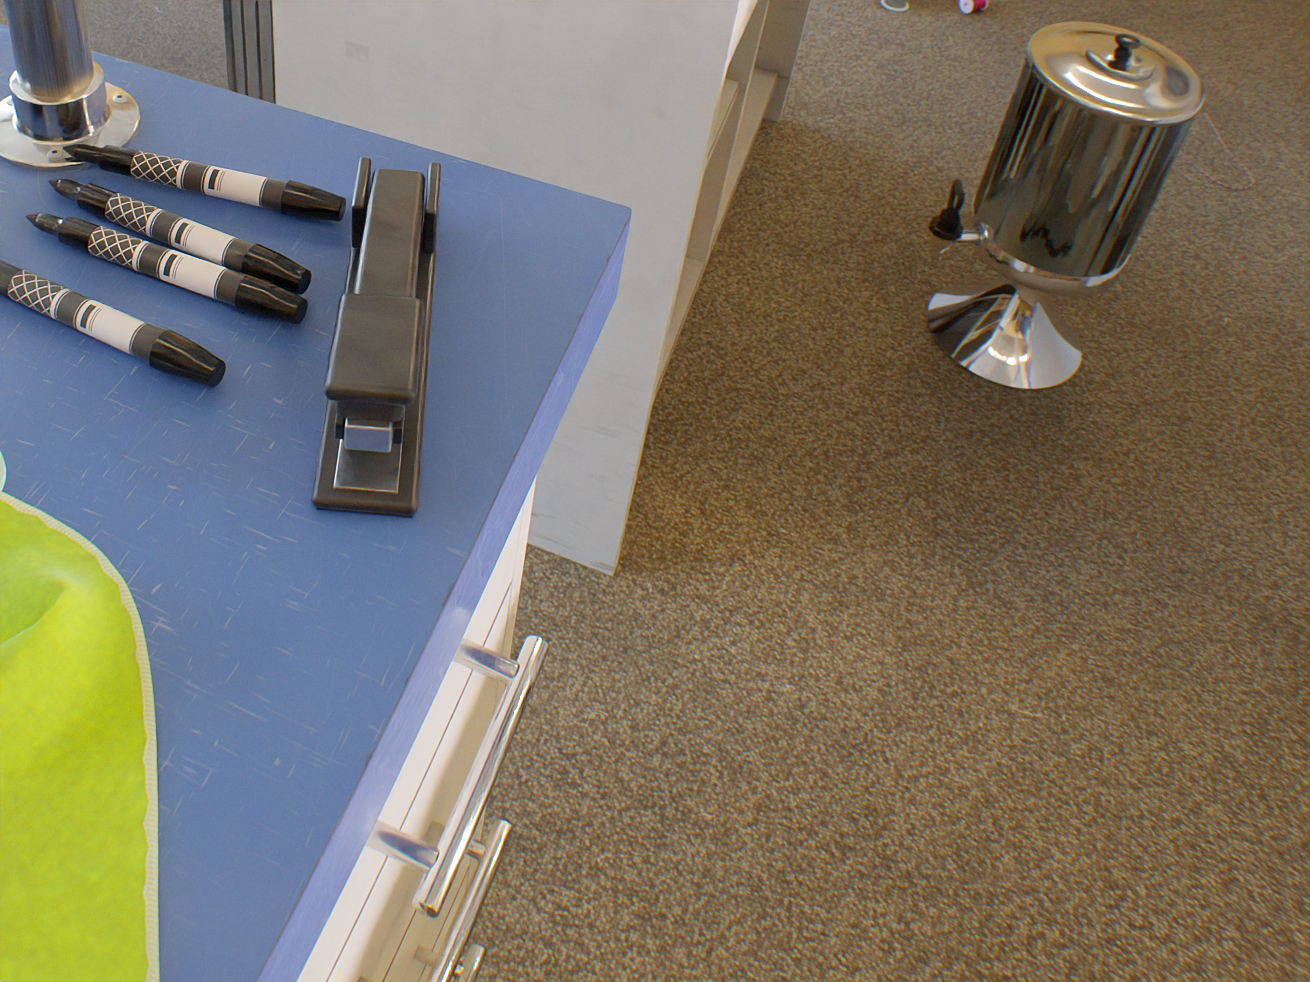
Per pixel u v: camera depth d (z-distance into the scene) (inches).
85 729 15.88
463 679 26.50
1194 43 99.16
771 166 85.27
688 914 47.44
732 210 81.50
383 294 19.87
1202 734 52.82
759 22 62.08
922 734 53.32
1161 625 57.24
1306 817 50.27
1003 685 55.08
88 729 15.88
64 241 22.97
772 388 69.36
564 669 55.93
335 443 19.25
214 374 20.14
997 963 45.59
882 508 63.02
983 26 100.28
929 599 58.79
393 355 18.38
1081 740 52.77
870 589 59.27
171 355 20.26
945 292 74.73
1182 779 51.23
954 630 57.43
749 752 52.85
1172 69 60.97
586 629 57.52
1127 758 52.02
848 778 51.82
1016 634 57.16
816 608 58.46
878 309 74.42
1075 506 62.99
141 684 16.39
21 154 25.10
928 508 63.02
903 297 75.26
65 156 25.06
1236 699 54.13
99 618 17.06
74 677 16.29
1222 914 47.25
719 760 52.58
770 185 83.62
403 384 17.86
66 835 14.79
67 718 15.94
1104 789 50.94
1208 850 48.99
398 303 19.41
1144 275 76.98
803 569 60.16
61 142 25.31
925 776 51.76
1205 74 95.52
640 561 60.44
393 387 17.81
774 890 48.11
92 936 13.85
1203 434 66.64
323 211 23.44
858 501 63.36
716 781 51.83
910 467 65.10
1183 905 47.37
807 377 70.04
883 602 58.70
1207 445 66.02
